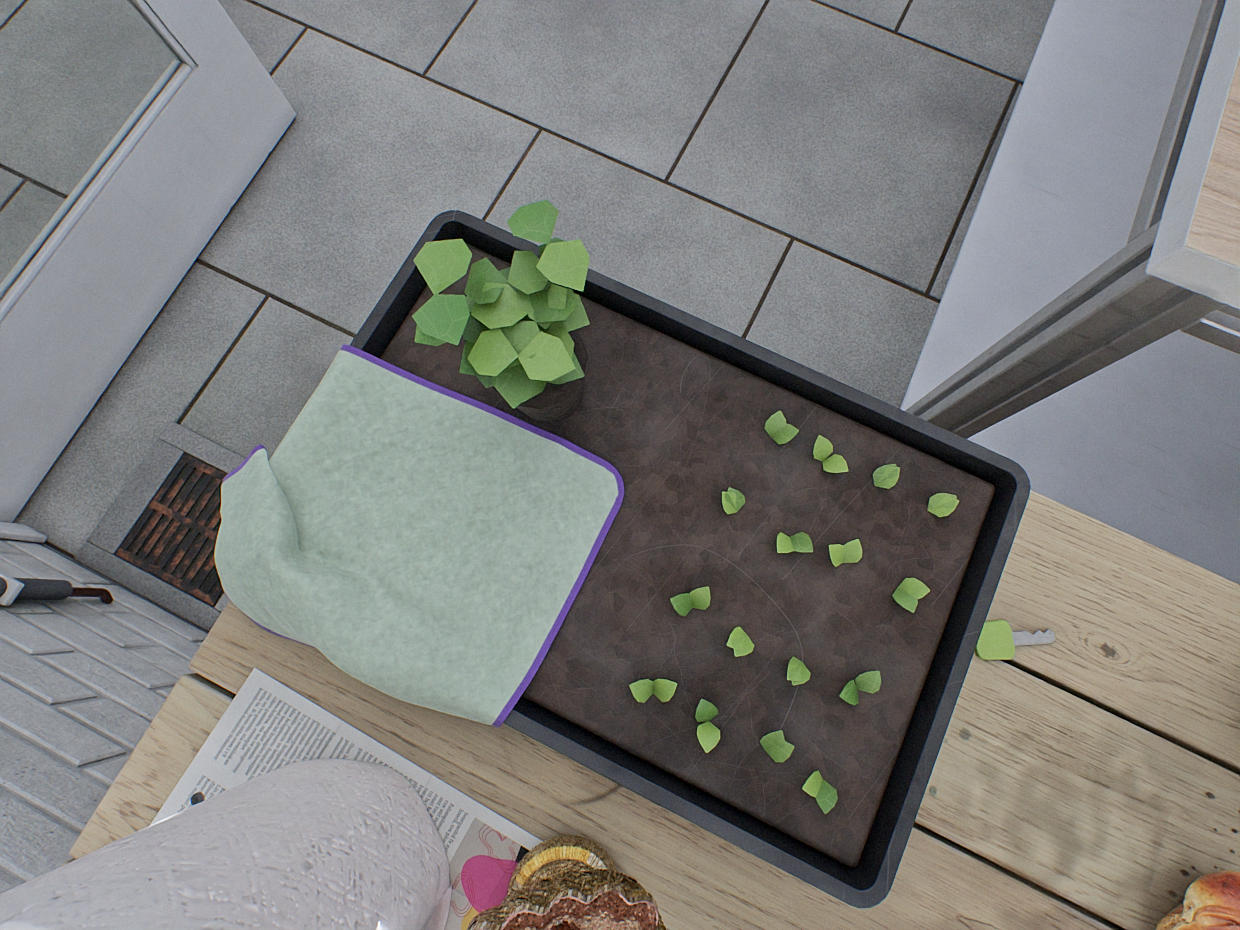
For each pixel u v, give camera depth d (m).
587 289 0.404
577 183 1.411
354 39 1.487
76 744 0.673
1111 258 0.465
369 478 0.373
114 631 0.987
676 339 0.401
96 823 0.367
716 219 1.398
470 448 0.377
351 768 0.352
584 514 0.371
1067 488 1.027
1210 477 1.037
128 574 1.186
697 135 1.448
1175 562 0.418
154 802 0.371
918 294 1.369
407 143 1.425
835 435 0.387
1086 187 1.161
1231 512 1.024
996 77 1.505
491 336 0.274
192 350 1.299
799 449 0.384
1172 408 1.064
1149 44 1.240
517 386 0.287
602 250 1.374
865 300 1.361
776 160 1.437
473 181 1.406
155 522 1.210
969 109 1.482
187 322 1.313
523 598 0.359
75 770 0.641
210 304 1.323
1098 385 1.070
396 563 0.360
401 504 0.366
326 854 0.269
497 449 0.378
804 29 1.524
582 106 1.459
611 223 1.390
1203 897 0.342
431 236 0.400
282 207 1.380
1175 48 1.239
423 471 0.374
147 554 1.196
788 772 0.342
